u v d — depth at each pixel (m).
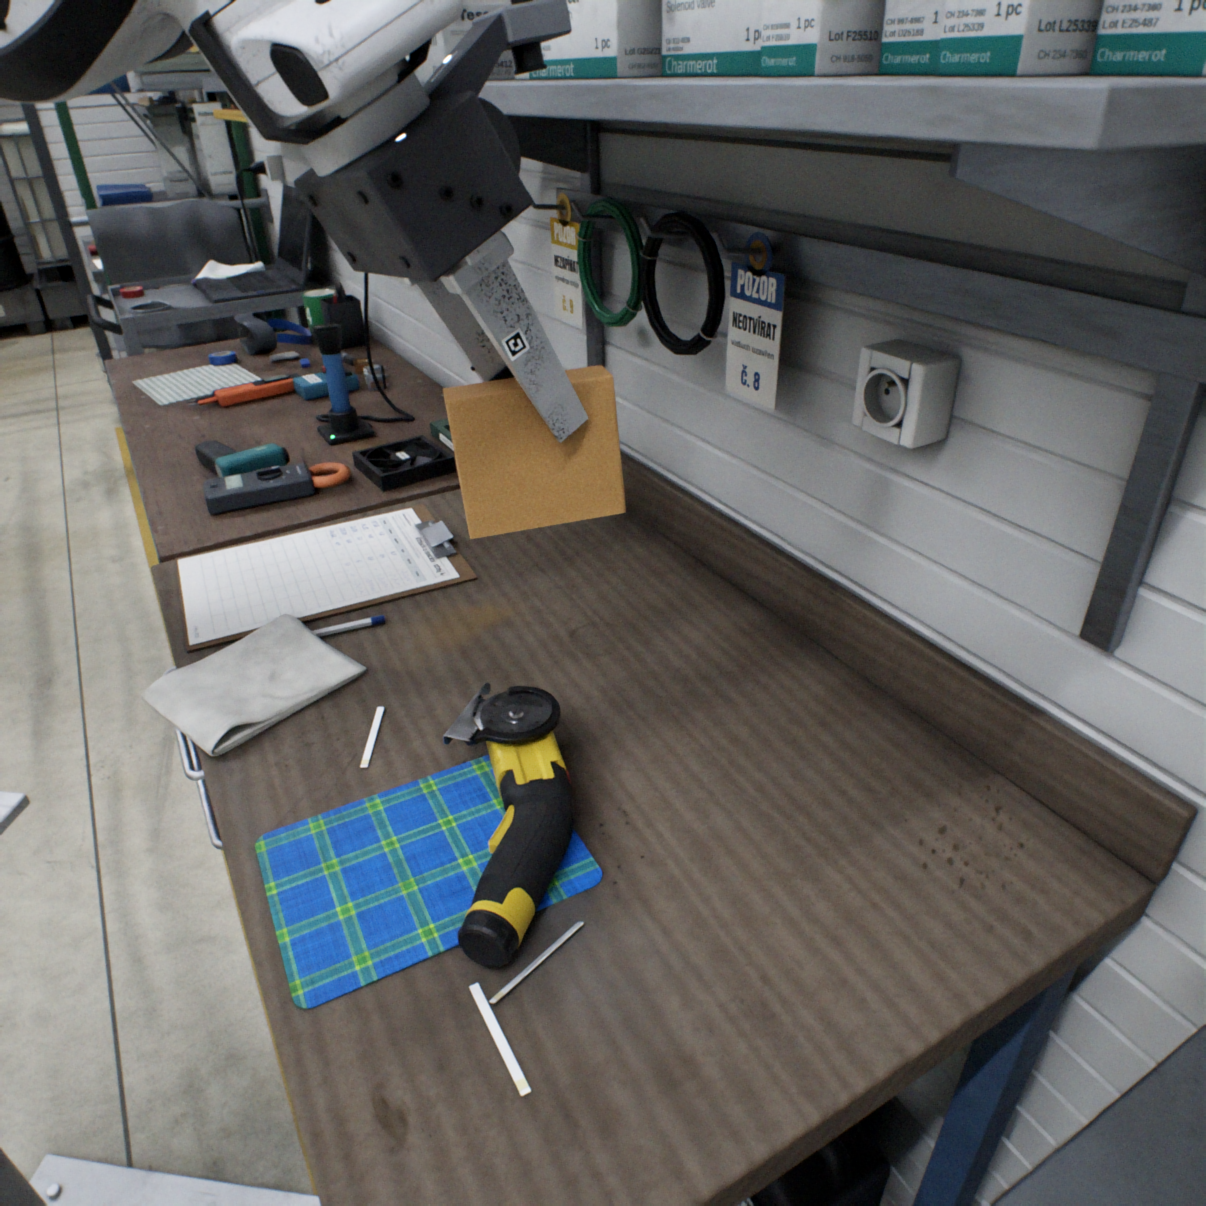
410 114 0.381
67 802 1.990
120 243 2.516
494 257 0.415
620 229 0.971
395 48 0.318
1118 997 0.692
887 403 0.690
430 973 0.572
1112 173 0.394
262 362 1.881
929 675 0.753
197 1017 1.523
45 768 2.092
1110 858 0.636
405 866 0.648
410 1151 0.476
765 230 0.769
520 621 0.933
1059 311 0.553
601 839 0.668
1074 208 0.391
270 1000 0.558
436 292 0.472
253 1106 1.387
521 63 0.425
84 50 0.338
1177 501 0.544
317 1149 0.478
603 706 0.806
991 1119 0.766
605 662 0.865
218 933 1.674
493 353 0.502
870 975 0.561
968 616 0.719
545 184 1.131
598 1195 0.455
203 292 2.231
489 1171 0.466
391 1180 0.463
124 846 1.871
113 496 3.463
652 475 1.079
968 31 0.362
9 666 2.466
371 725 0.792
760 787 0.711
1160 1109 0.519
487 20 0.409
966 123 0.304
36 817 1.951
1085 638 0.612
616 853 0.656
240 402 1.640
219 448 1.356
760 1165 0.469
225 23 0.337
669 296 0.961
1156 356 0.508
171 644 0.916
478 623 0.932
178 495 1.291
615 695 0.820
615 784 0.719
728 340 0.833
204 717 0.783
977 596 0.705
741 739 0.762
